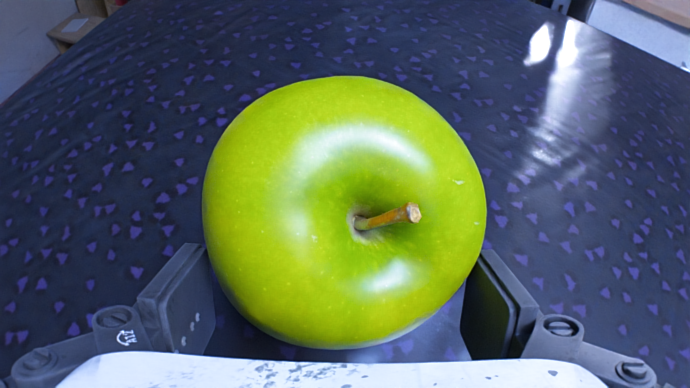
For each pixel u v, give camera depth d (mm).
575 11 839
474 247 117
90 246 320
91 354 79
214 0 554
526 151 401
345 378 63
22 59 1566
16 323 273
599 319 301
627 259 334
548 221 354
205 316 126
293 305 102
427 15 540
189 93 432
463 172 112
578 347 81
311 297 102
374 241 117
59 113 415
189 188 359
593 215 360
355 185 106
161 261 318
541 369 65
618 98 469
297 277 100
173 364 63
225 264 106
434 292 115
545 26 554
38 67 1670
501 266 118
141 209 345
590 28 572
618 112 452
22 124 406
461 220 111
